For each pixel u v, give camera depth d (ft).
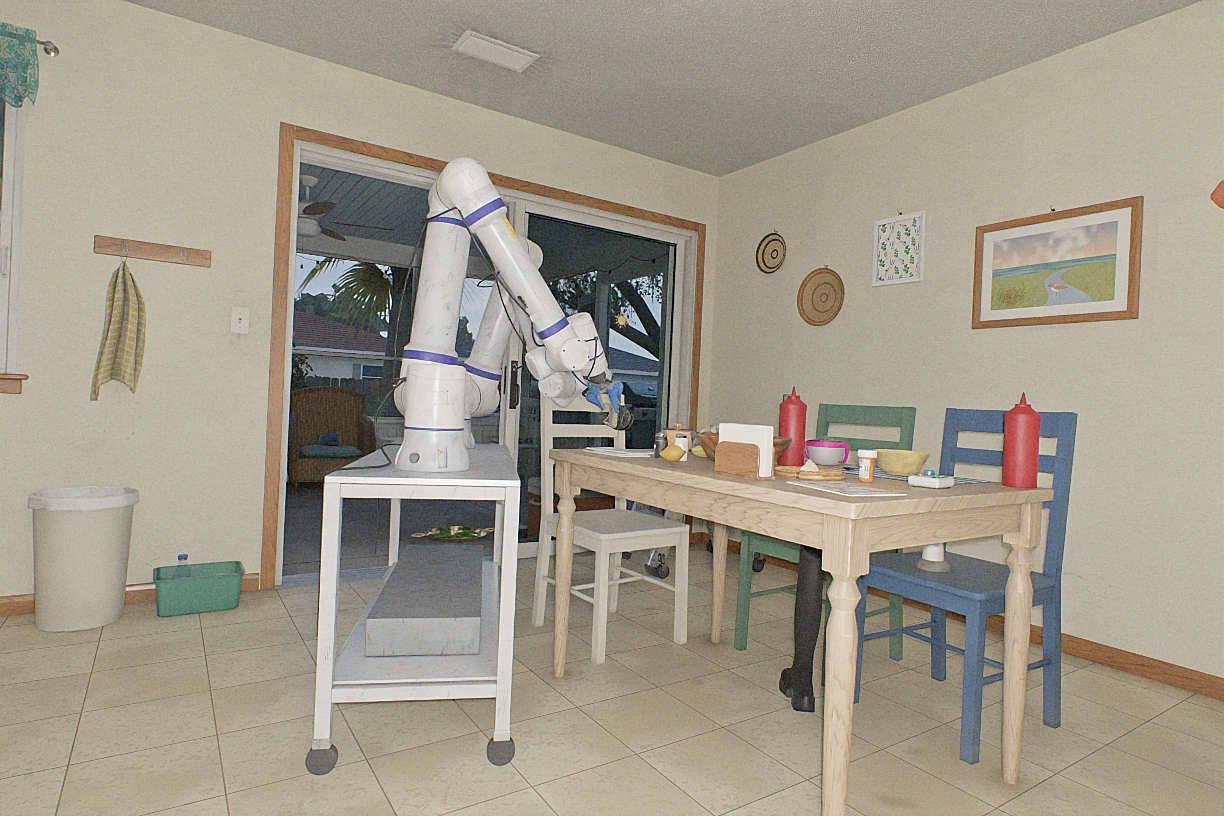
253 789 5.035
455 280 6.500
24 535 8.500
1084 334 8.766
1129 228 8.368
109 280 8.900
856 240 11.730
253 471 9.900
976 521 5.162
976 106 10.055
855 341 11.675
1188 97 7.952
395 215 19.109
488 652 6.035
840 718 4.272
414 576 7.198
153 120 9.113
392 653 5.840
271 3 8.806
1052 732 6.542
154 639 7.859
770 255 13.351
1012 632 5.572
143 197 9.076
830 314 12.060
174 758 5.400
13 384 8.371
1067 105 9.028
